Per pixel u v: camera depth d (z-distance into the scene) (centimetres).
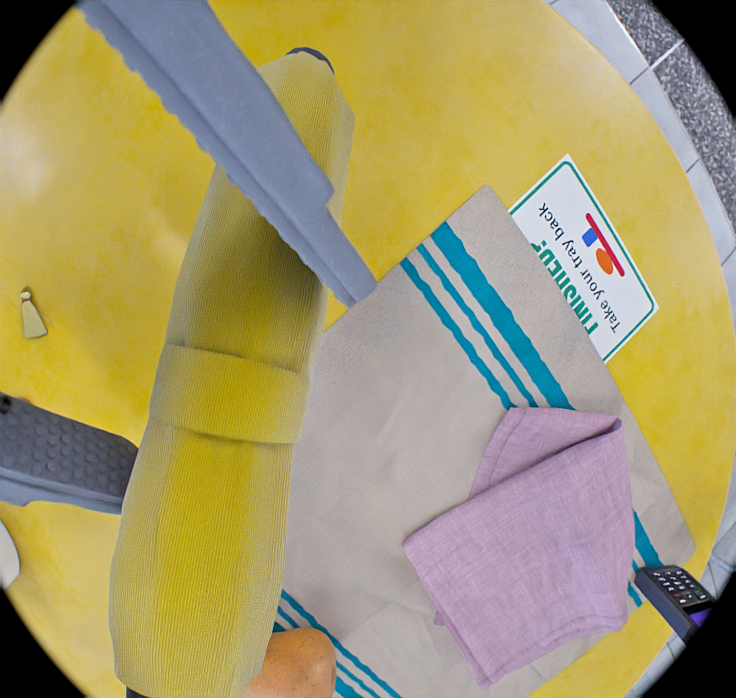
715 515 29.4
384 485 27.3
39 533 27.3
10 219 23.4
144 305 24.8
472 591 28.4
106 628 28.9
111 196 23.6
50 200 23.4
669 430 27.7
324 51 22.7
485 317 25.6
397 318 25.5
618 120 23.9
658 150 24.3
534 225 24.9
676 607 23.9
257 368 10.3
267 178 7.1
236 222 10.7
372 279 10.4
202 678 9.0
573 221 24.9
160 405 10.1
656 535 29.2
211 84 5.7
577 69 23.3
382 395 26.2
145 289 24.6
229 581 9.5
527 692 31.5
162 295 24.7
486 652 29.5
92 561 27.8
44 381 25.3
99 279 24.4
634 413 27.4
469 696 31.2
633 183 24.6
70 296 24.5
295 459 26.7
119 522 27.3
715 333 26.6
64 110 22.5
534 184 24.5
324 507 27.5
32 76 21.8
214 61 5.5
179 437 9.7
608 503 26.6
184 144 23.3
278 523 11.0
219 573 9.3
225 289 10.4
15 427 9.3
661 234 25.3
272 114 6.4
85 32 21.6
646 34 90.5
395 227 24.6
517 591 28.5
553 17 22.7
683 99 93.8
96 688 30.3
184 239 24.2
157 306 24.8
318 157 11.9
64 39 21.5
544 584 28.4
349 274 9.7
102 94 22.5
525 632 29.4
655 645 31.8
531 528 27.5
